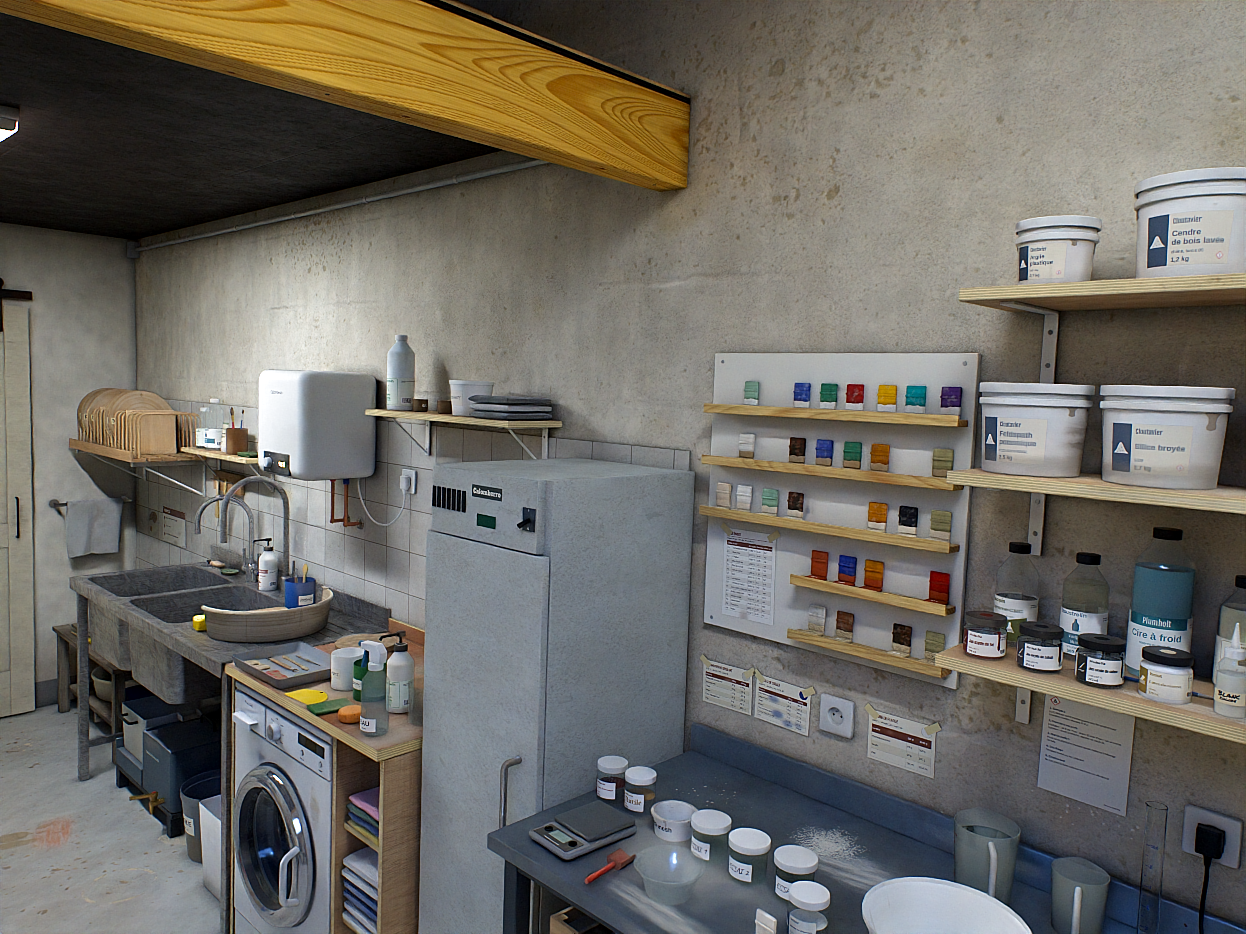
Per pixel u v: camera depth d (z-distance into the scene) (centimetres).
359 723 237.9
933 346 181.9
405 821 229.0
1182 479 136.0
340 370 346.8
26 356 460.5
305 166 305.4
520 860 175.4
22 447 462.5
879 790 192.9
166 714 405.9
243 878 271.8
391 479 322.8
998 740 175.6
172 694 330.0
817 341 200.4
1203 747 151.9
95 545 488.1
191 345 447.5
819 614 199.0
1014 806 173.8
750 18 210.0
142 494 500.2
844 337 195.7
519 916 182.9
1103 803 162.6
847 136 193.5
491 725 206.0
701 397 223.8
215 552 430.4
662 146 217.1
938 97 179.6
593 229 248.3
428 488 306.7
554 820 185.2
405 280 313.8
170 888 319.2
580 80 196.9
